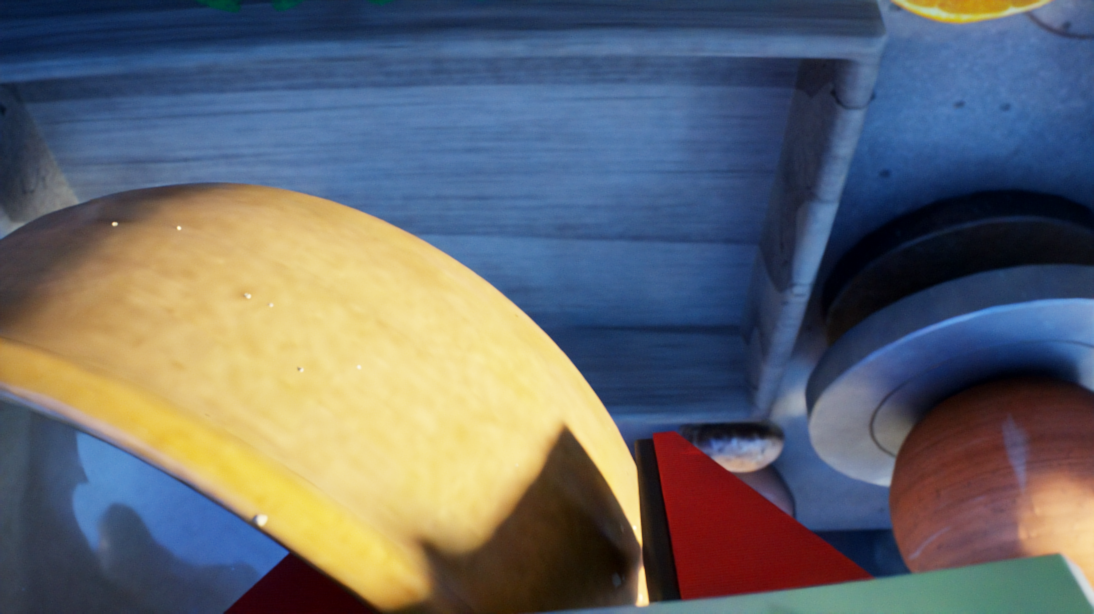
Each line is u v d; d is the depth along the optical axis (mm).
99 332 95
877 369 369
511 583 98
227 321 99
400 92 325
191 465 84
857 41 255
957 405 363
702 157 351
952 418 359
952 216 376
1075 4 302
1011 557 334
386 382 102
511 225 380
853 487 594
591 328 434
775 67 316
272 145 344
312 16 259
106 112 328
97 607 180
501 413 109
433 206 371
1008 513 333
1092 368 371
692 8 258
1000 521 334
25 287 101
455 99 328
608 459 123
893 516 381
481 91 325
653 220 378
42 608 172
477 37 255
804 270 333
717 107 331
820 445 418
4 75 257
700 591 89
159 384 91
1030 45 317
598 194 366
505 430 108
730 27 255
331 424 95
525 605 99
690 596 89
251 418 92
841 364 375
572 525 109
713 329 433
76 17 262
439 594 88
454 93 326
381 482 94
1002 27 312
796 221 327
